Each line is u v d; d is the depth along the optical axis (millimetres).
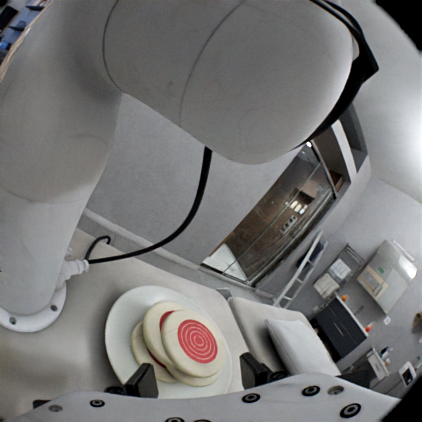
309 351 272
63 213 81
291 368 248
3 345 55
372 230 1546
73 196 81
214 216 1470
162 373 144
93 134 75
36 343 89
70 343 120
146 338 157
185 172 1243
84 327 149
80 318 154
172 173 1227
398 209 1217
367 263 1444
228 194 1399
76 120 62
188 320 203
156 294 263
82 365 108
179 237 1497
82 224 1133
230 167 1293
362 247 1605
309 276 2135
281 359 287
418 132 434
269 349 329
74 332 134
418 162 633
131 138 1052
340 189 1842
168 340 157
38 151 51
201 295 372
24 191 54
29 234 67
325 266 1994
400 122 636
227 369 196
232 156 65
